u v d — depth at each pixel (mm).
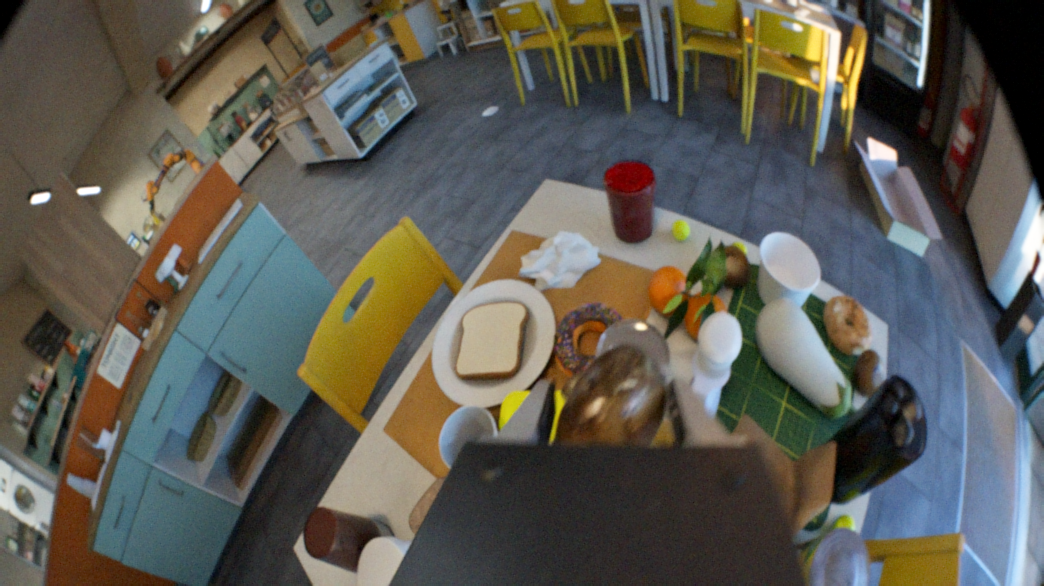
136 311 1132
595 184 1693
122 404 1112
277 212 3702
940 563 149
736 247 393
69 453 928
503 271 591
